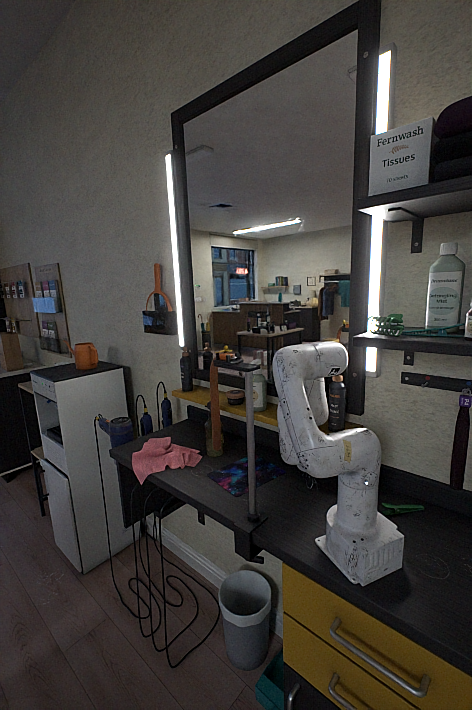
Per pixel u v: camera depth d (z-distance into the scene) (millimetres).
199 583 1641
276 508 885
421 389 867
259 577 1360
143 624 1456
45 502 2340
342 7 831
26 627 1462
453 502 846
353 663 672
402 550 676
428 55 736
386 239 848
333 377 929
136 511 1351
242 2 1007
